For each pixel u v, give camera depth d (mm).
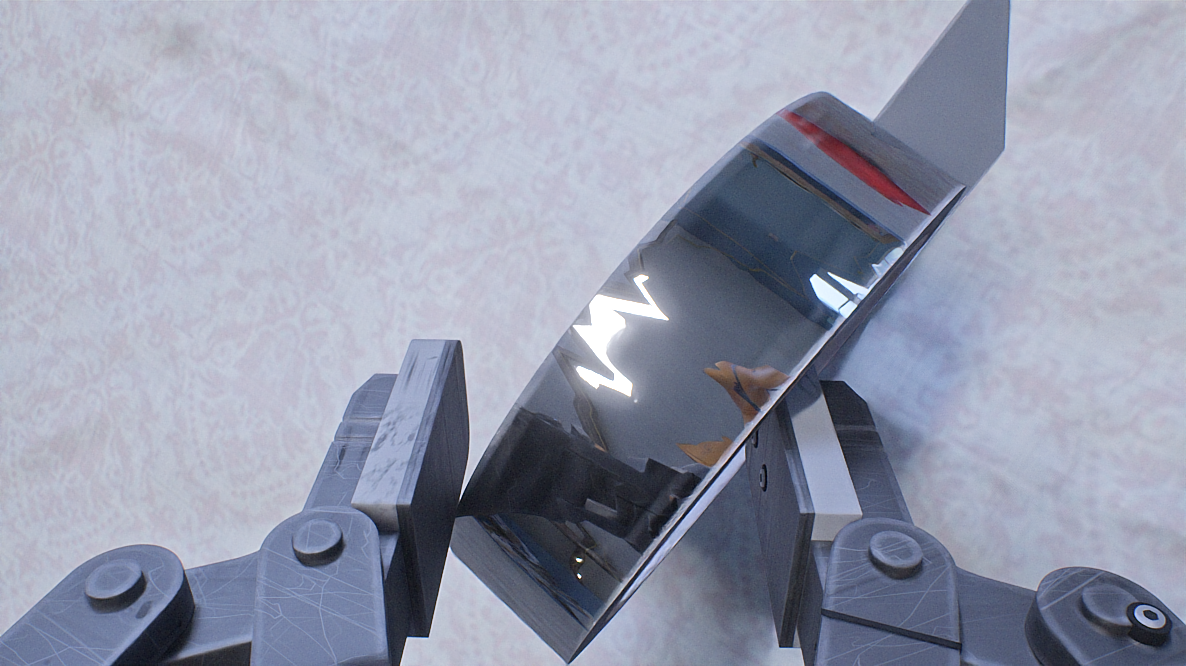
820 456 106
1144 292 178
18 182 278
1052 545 185
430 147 230
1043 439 185
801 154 118
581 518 114
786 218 112
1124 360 179
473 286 227
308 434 245
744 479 206
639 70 210
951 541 191
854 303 108
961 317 189
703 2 205
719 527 208
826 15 196
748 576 206
